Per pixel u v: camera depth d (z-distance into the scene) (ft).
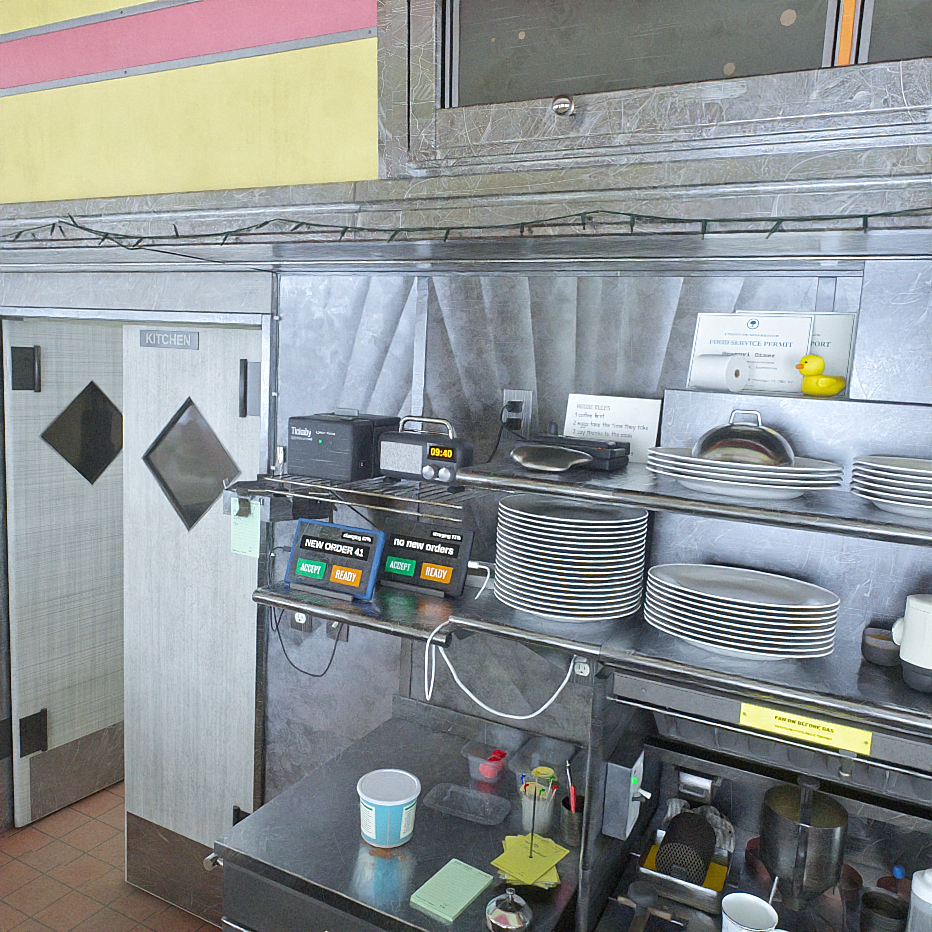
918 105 3.208
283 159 4.849
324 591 5.061
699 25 3.618
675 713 4.051
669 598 4.154
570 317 5.652
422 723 6.519
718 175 3.679
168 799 8.300
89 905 8.402
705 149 3.660
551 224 4.076
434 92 4.168
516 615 4.468
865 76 3.274
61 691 9.861
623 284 5.456
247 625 7.554
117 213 5.492
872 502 3.947
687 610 4.127
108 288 7.730
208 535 7.676
